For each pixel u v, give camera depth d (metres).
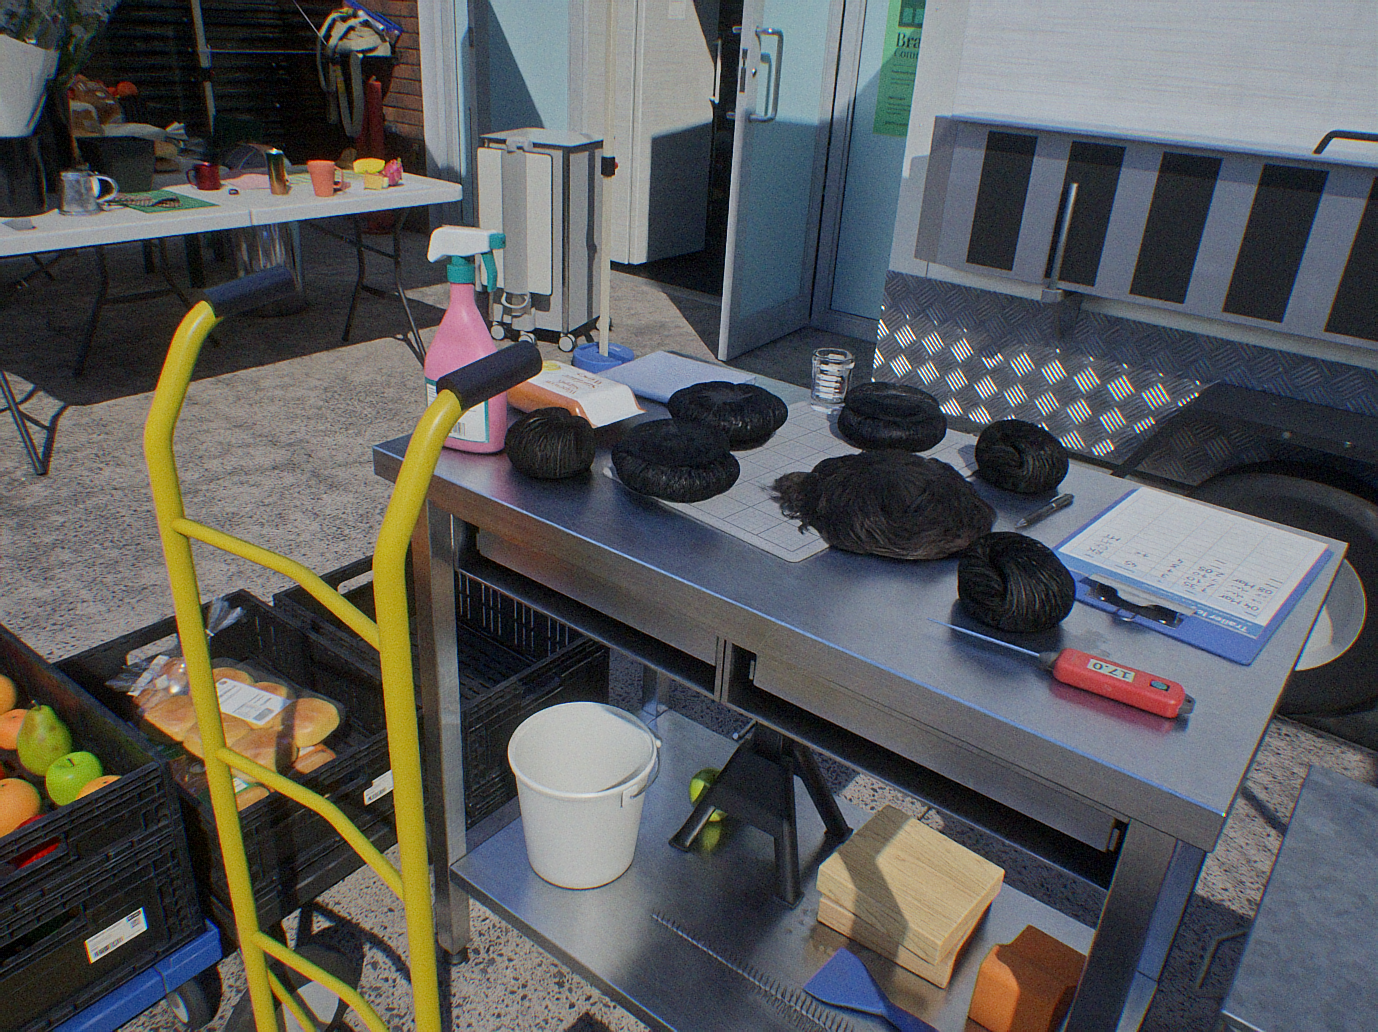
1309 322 2.189
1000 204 2.505
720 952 1.472
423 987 1.023
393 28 6.168
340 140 6.787
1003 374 2.772
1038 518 1.210
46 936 1.432
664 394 1.488
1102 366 2.607
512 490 1.206
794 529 1.147
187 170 3.643
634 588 1.087
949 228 2.602
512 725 1.955
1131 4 2.323
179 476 3.281
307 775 1.584
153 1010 1.587
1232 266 2.244
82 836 1.307
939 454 1.369
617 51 5.712
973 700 0.882
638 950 1.467
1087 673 0.897
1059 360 2.668
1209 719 0.877
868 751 1.086
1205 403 2.300
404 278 5.679
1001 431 1.305
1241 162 2.173
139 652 2.420
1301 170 2.113
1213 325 2.428
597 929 1.496
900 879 1.494
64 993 1.366
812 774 1.618
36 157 3.078
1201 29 2.257
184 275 5.479
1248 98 2.244
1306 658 2.365
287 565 0.969
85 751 1.538
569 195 4.358
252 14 6.131
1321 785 1.257
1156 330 2.502
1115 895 0.885
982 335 2.773
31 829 1.249
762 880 1.598
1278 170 2.137
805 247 5.009
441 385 0.821
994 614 0.967
